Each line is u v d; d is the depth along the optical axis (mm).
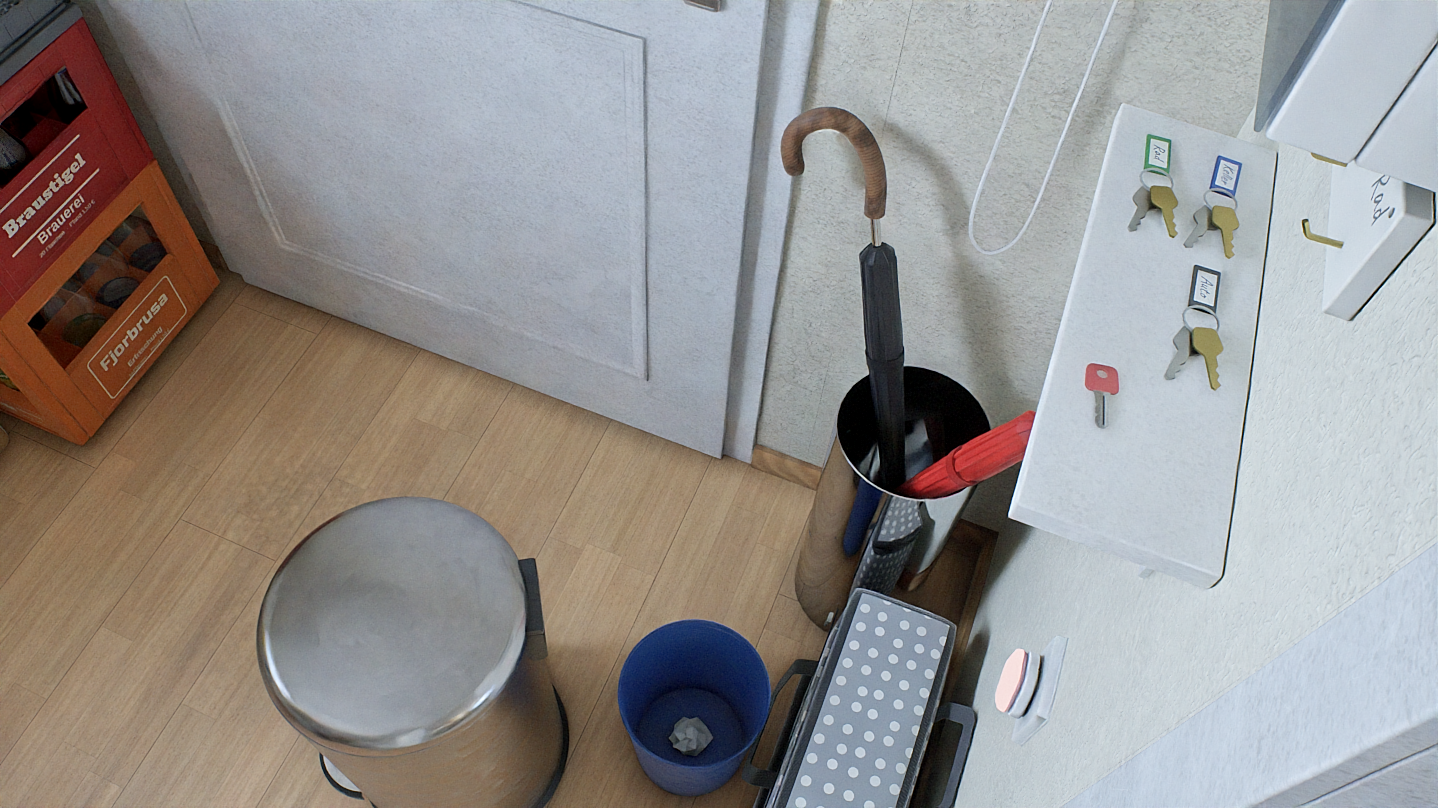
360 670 1070
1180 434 670
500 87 1298
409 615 1104
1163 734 623
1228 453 664
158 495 1742
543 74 1252
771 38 1106
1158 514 638
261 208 1735
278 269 1894
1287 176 778
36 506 1718
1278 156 822
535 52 1228
